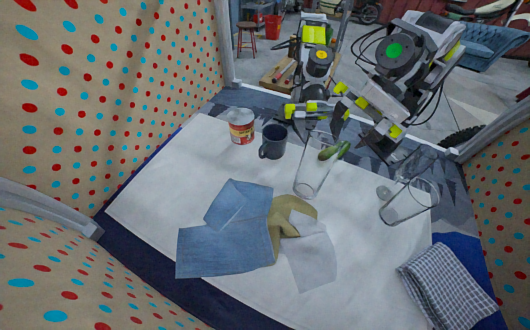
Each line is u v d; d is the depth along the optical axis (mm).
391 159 648
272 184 578
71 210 389
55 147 343
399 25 246
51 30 276
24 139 293
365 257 456
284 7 3972
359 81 2570
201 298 392
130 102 486
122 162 532
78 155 398
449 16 3764
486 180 526
